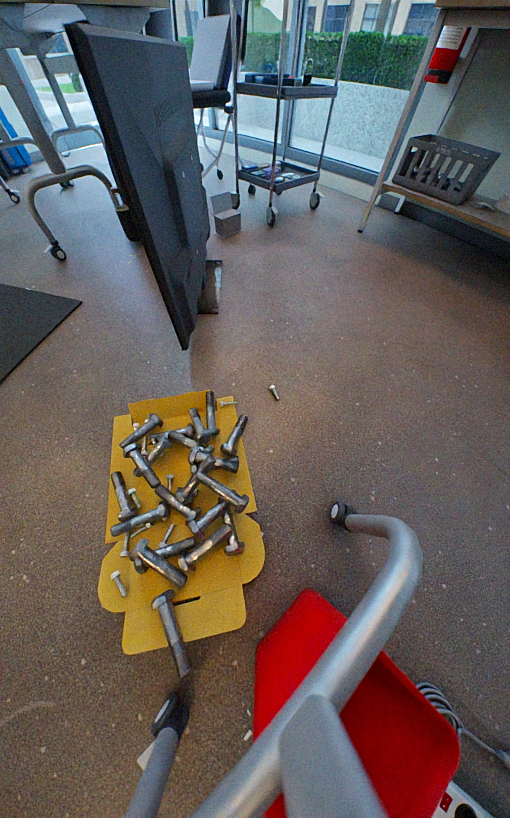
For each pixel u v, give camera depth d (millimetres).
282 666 294
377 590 219
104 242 1146
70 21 825
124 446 561
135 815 189
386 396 684
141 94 342
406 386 704
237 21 866
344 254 1097
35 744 329
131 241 1148
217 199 1078
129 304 890
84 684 373
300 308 883
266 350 771
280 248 1114
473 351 785
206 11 956
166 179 476
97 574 460
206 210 917
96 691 369
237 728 350
